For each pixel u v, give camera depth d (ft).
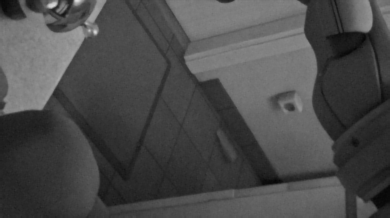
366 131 1.027
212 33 8.082
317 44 1.227
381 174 1.013
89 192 0.250
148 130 7.068
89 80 6.397
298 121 8.244
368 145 1.013
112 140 6.479
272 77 7.916
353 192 1.059
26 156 0.238
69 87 6.128
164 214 5.060
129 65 7.020
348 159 1.052
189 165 7.592
